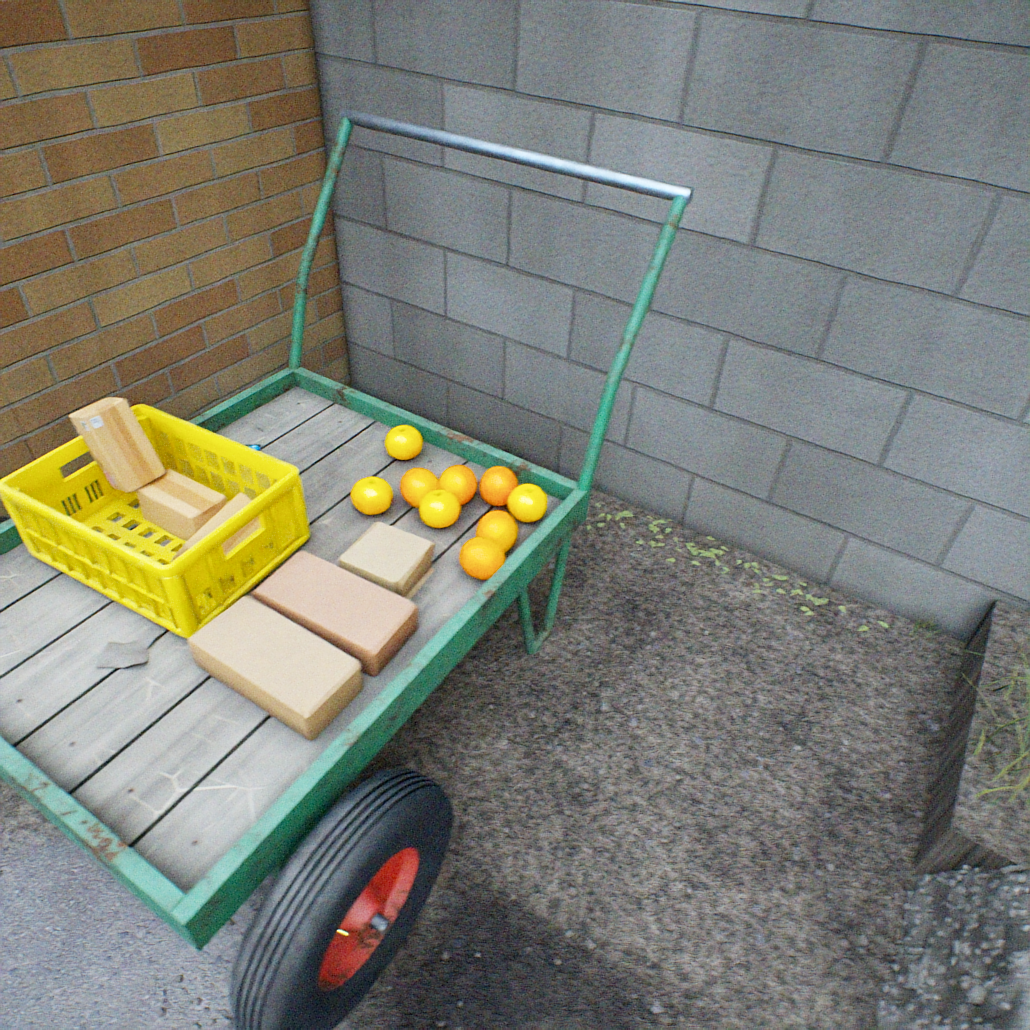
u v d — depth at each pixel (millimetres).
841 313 1552
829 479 1766
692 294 1706
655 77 1504
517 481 1604
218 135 1765
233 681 1141
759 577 1937
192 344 1926
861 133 1365
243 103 1789
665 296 1744
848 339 1572
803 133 1415
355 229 2153
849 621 1834
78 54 1450
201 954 1219
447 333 2175
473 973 1217
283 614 1230
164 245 1755
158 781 1048
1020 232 1316
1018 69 1204
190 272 1841
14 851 1332
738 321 1681
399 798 1041
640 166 1615
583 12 1512
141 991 1175
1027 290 1356
